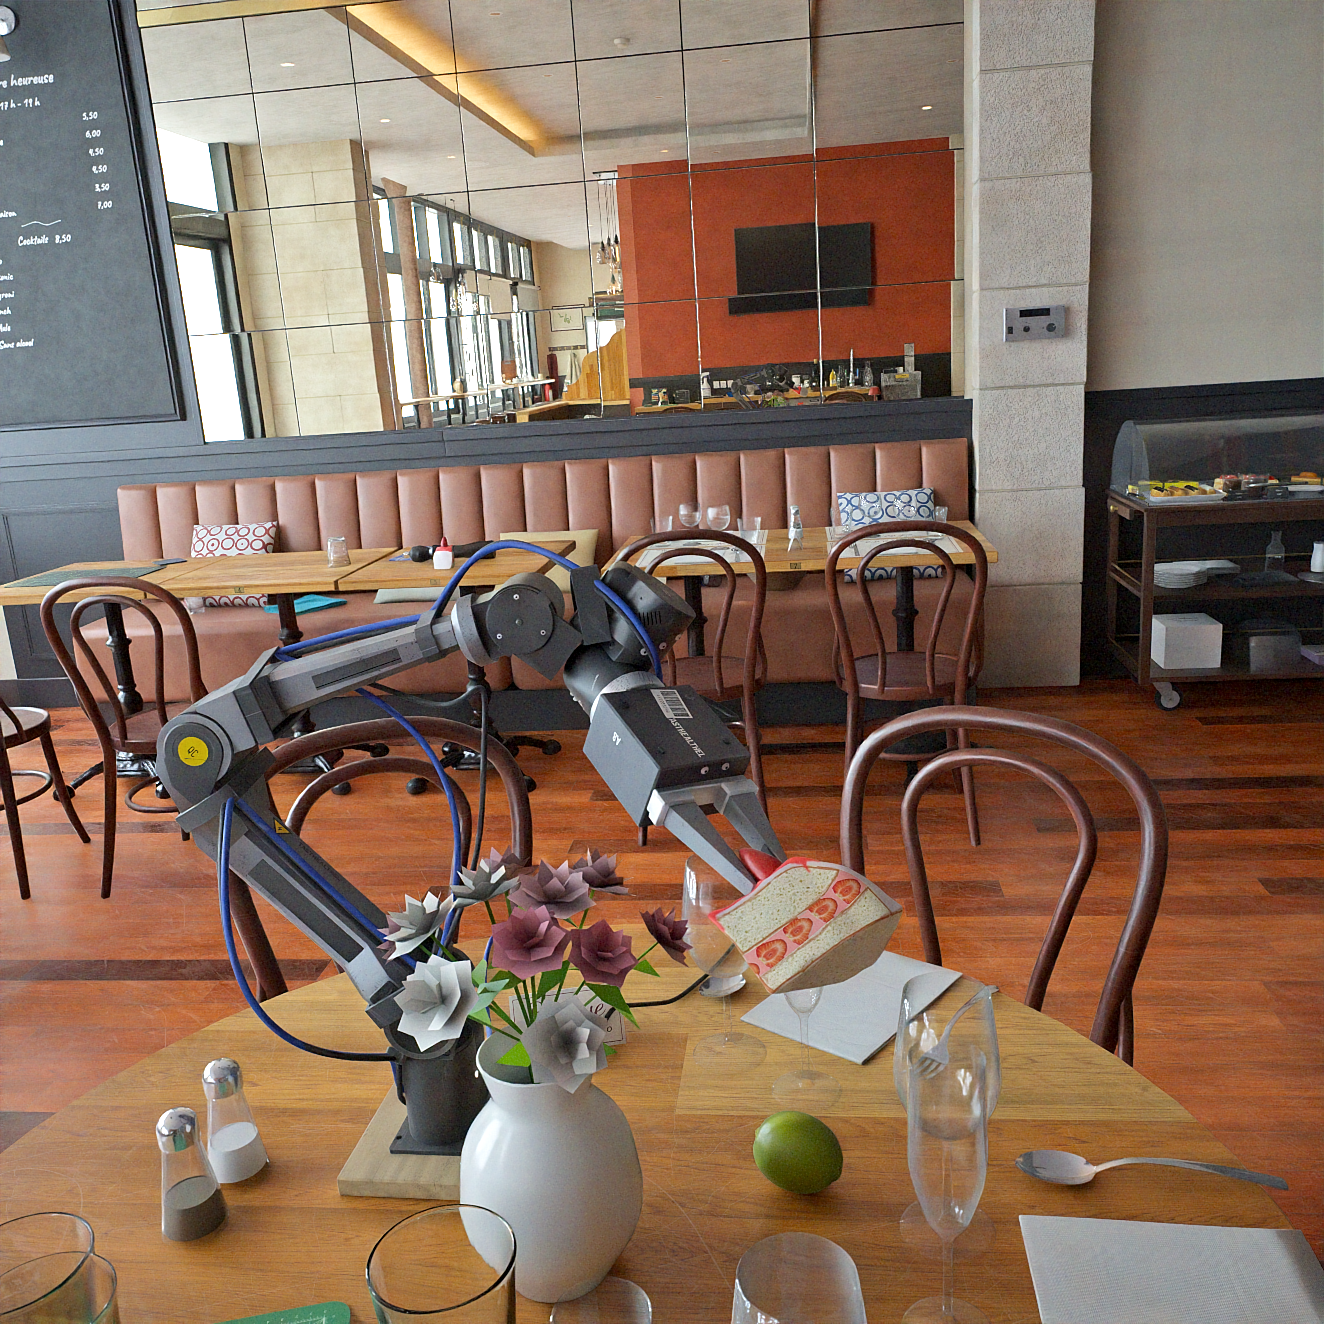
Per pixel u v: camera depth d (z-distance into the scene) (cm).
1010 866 323.3
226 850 89.4
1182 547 477.3
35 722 359.0
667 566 367.8
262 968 160.2
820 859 335.7
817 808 372.5
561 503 489.0
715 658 340.5
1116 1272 84.9
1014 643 478.5
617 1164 84.2
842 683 346.6
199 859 365.2
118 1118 111.3
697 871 333.3
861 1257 88.4
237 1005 278.4
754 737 348.2
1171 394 460.6
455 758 415.8
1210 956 271.2
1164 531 476.5
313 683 92.0
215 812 92.4
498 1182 82.2
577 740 454.4
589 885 86.1
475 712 418.4
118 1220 97.6
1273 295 449.9
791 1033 117.0
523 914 78.6
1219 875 310.0
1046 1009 254.5
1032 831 344.8
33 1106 244.3
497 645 90.3
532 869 90.7
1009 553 470.0
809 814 368.2
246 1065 118.5
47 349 508.2
